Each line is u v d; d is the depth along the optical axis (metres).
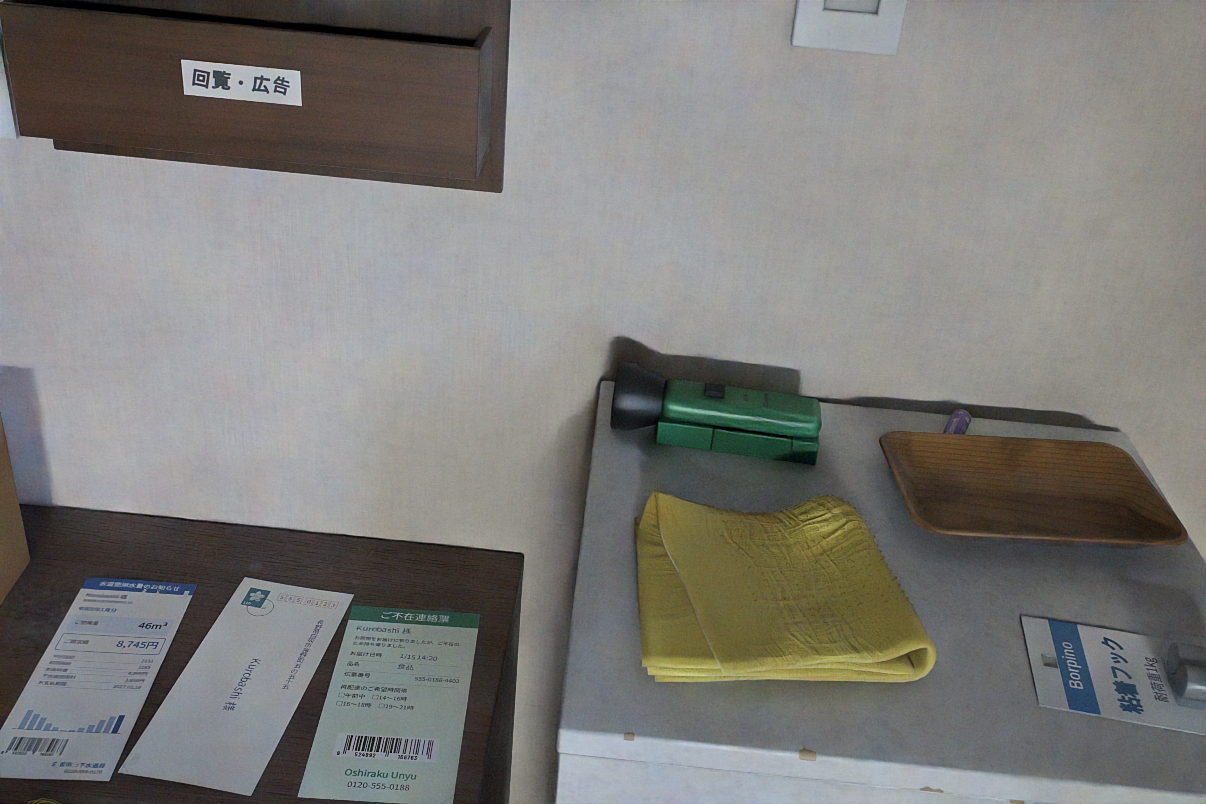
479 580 0.974
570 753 0.606
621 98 0.815
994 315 0.878
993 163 0.822
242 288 0.904
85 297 0.916
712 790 0.616
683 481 0.799
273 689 0.851
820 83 0.802
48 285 0.913
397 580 0.966
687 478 0.803
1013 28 0.776
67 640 0.877
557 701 1.096
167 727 0.812
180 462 0.988
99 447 0.985
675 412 0.822
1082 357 0.891
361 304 0.905
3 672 0.845
